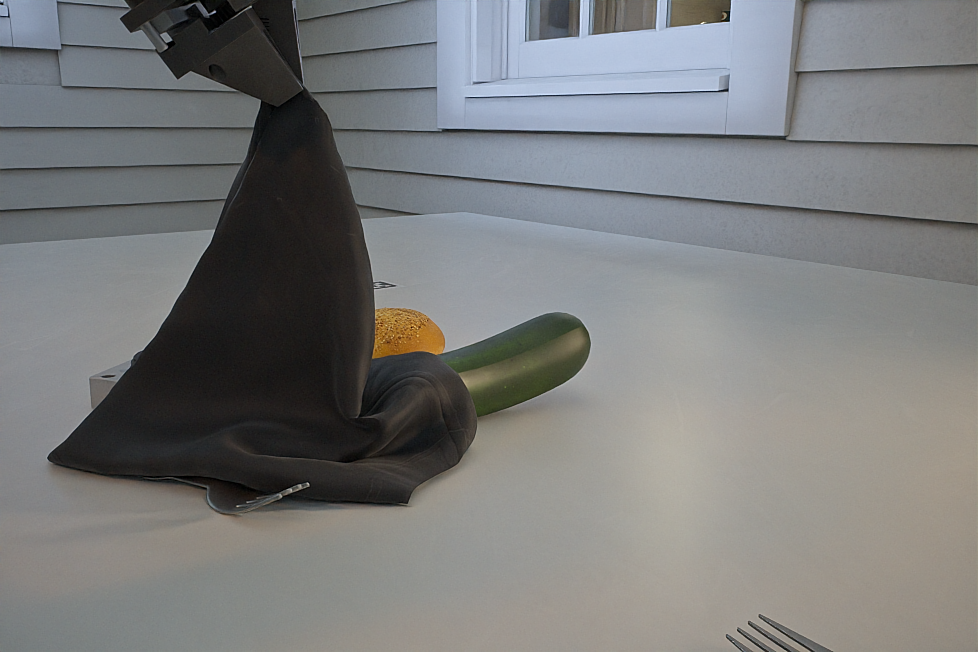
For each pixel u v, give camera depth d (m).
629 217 1.585
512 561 0.351
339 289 0.437
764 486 0.426
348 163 2.346
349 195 0.445
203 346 0.453
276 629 0.303
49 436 0.484
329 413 0.452
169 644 0.293
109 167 2.257
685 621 0.310
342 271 0.437
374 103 2.213
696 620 0.311
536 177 1.761
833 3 1.231
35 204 2.156
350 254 0.438
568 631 0.303
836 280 0.992
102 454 0.425
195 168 2.398
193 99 2.357
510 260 1.113
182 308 0.449
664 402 0.553
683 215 1.489
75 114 2.176
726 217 1.421
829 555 0.358
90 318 0.769
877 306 0.852
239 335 0.457
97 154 2.226
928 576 0.342
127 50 2.231
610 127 1.567
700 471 0.444
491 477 0.434
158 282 0.941
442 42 1.922
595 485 0.425
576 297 0.882
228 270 0.448
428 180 2.076
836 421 0.520
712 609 0.318
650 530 0.379
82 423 0.440
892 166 1.195
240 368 0.459
